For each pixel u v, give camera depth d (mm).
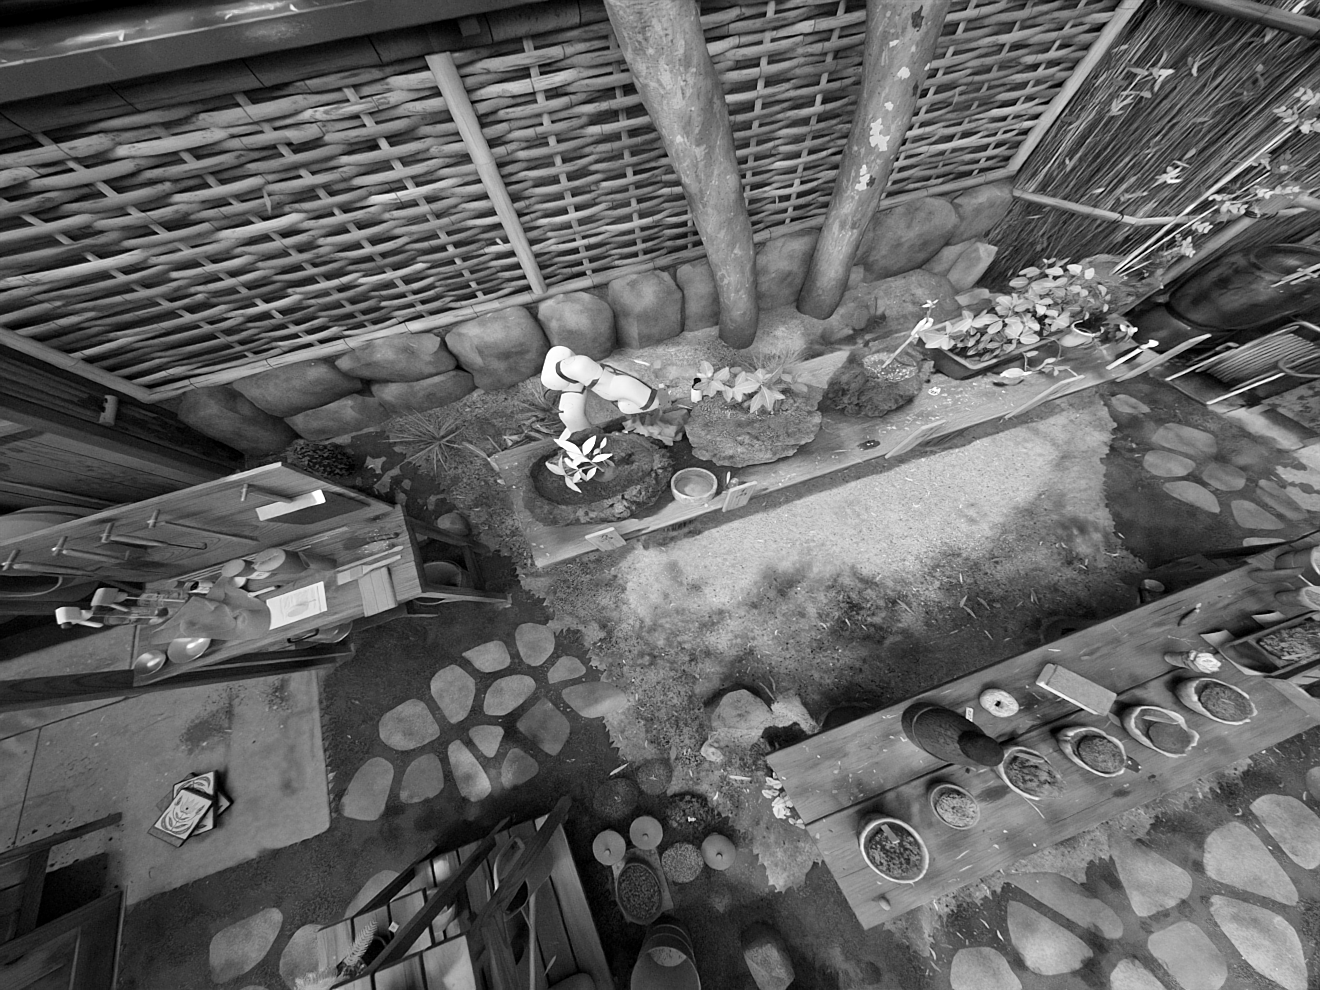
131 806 1578
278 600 1234
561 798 1480
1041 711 1132
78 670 1862
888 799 1059
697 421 1280
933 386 1511
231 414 1661
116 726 1729
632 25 868
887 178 1462
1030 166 1966
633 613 1817
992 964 1216
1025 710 1135
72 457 1513
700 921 1299
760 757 1453
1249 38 1466
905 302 2265
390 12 867
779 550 1914
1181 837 1324
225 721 1708
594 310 1789
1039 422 2168
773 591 1819
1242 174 1889
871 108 1237
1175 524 1840
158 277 1279
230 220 1207
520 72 1119
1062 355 1543
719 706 1510
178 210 1132
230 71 918
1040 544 1839
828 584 1819
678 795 1463
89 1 801
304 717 1694
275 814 1532
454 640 1805
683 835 1417
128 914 1423
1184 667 1160
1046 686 1145
